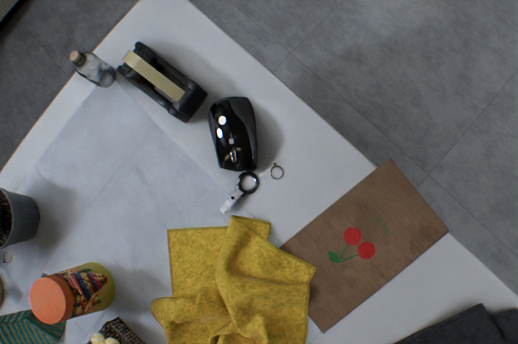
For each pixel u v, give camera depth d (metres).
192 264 0.623
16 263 0.621
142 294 0.620
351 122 1.400
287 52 1.418
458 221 1.376
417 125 1.401
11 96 1.401
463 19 1.433
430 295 0.625
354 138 1.395
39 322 0.592
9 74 1.408
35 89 1.403
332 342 0.618
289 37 1.422
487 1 1.440
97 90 0.646
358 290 0.623
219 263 0.597
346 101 1.405
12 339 0.605
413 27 1.428
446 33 1.428
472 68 1.418
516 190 1.386
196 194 0.634
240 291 0.578
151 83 0.626
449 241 0.632
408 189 0.636
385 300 0.624
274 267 0.618
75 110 0.644
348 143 0.643
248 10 1.430
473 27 1.431
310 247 0.628
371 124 1.400
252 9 1.430
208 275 0.622
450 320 0.604
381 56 1.419
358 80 1.411
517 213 1.380
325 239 0.629
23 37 1.421
